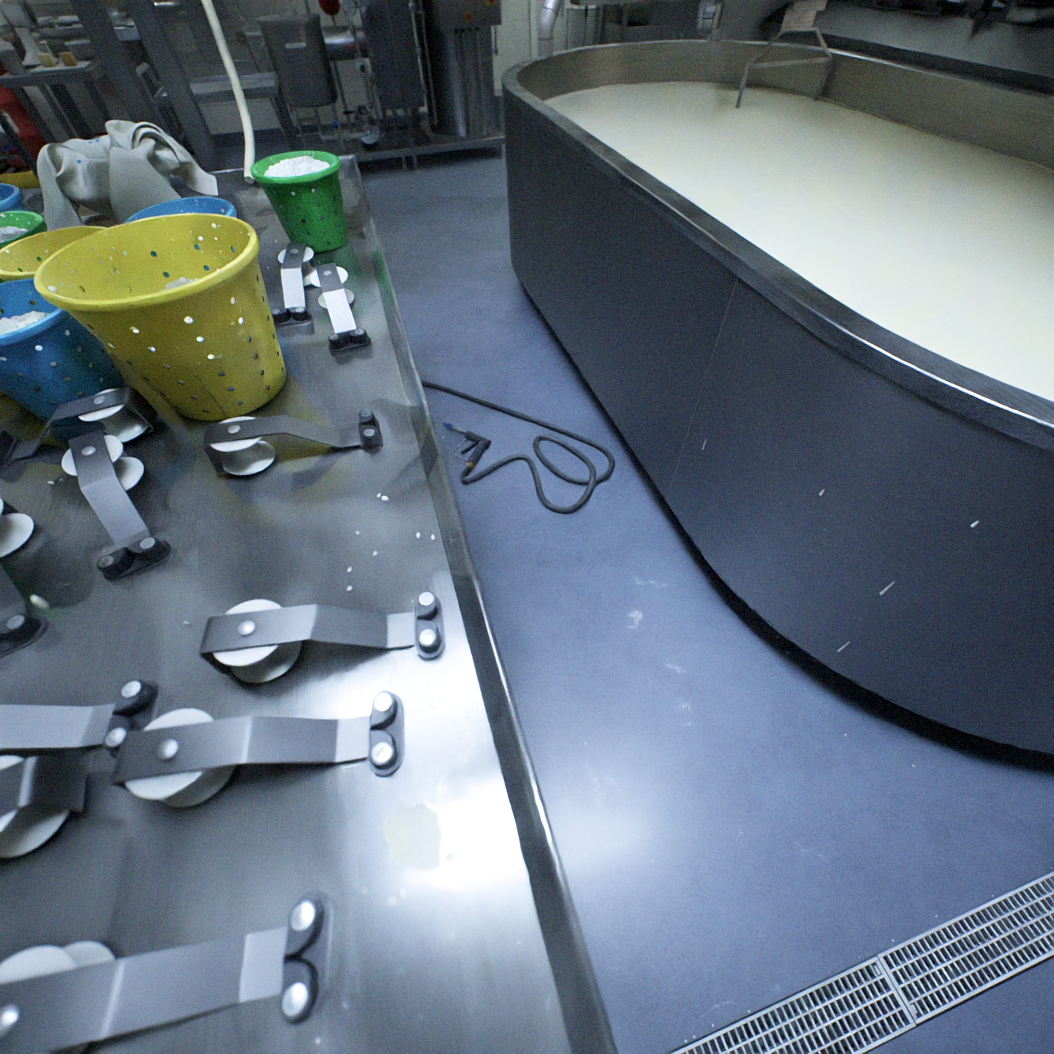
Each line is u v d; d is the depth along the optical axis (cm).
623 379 161.2
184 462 70.5
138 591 57.2
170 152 120.5
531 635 141.2
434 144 405.2
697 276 110.4
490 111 418.2
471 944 37.2
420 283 281.3
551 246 194.6
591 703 128.6
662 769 118.2
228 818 42.7
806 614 113.9
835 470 90.2
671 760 119.5
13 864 40.9
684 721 125.1
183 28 400.8
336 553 60.0
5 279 75.0
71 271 66.1
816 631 114.5
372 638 51.0
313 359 86.0
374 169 415.1
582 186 154.8
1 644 52.6
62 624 54.7
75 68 258.1
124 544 60.6
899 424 77.2
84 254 67.8
